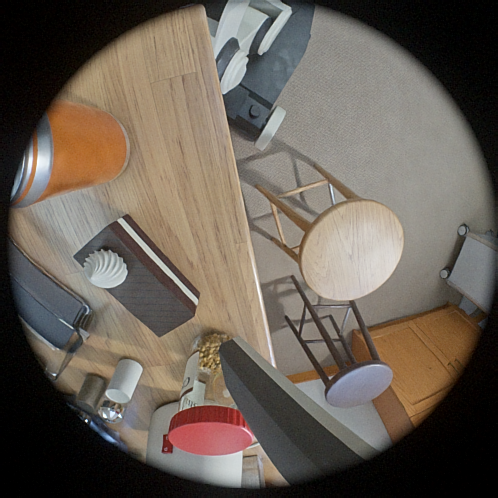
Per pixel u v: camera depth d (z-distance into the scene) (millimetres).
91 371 294
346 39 883
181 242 227
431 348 1248
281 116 849
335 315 1517
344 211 525
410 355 1263
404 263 1399
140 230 214
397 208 1241
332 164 1117
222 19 330
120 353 282
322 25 854
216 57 420
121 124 167
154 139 187
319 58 918
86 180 135
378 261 592
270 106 824
